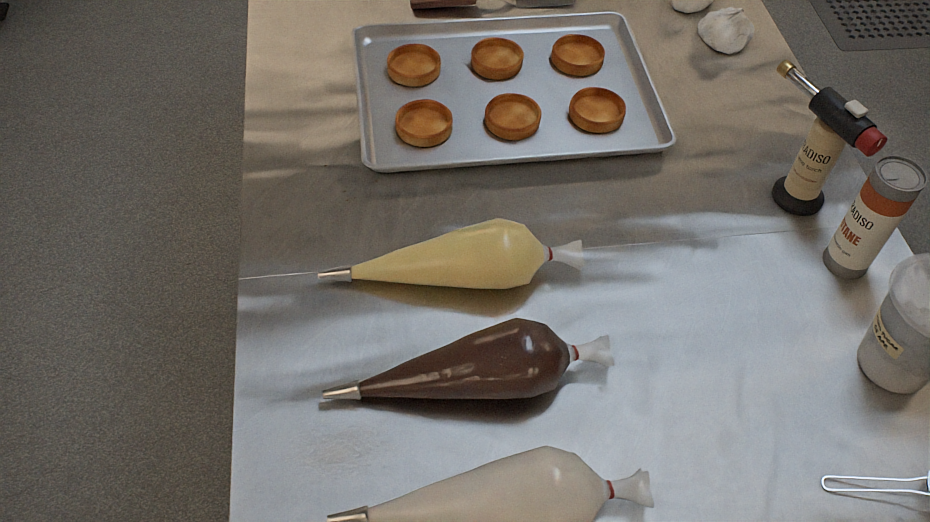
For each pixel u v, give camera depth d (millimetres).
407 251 1051
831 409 978
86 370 1993
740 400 981
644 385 989
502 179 1191
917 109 2697
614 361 1008
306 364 990
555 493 828
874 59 2852
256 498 886
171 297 2133
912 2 3051
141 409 1934
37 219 2277
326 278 1054
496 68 1305
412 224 1132
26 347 2026
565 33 1403
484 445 934
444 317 1039
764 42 1412
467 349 944
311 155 1207
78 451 1864
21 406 1928
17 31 2778
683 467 926
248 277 1067
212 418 1926
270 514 876
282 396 963
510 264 1021
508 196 1171
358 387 947
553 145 1234
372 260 1058
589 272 1092
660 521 886
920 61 2854
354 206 1148
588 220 1148
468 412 958
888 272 1110
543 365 931
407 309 1045
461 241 1037
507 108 1270
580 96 1285
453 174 1193
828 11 2998
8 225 2260
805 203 1162
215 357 2028
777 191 1180
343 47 1363
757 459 935
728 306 1066
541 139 1241
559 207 1161
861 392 994
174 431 1903
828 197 1192
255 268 1076
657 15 1449
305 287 1060
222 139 2496
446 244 1040
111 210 2307
